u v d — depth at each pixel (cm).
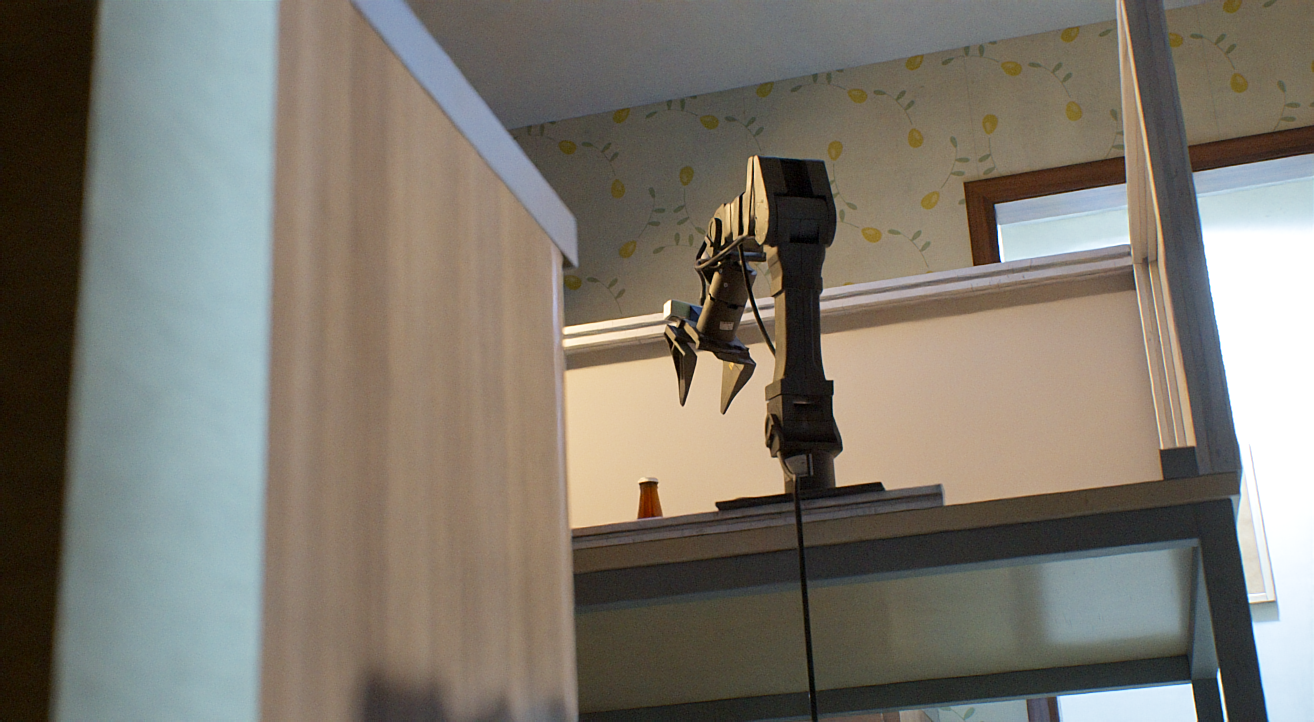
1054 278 310.1
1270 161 389.8
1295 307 486.1
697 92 432.6
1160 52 213.3
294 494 85.0
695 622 241.3
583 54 413.1
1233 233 497.5
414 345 102.7
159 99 62.2
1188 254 204.4
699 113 431.9
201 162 64.5
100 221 57.3
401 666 94.4
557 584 122.0
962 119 412.4
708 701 299.8
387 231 101.1
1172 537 195.5
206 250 63.9
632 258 424.1
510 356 119.1
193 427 61.2
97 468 55.1
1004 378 309.6
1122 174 396.4
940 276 314.5
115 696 54.3
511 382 118.6
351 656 88.6
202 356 62.5
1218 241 497.9
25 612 52.5
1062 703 469.2
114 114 59.1
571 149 438.4
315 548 86.4
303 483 86.1
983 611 243.9
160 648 57.2
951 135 411.8
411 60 108.4
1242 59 398.5
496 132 122.5
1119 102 403.2
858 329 319.6
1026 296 313.3
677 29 404.9
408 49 108.1
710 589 207.5
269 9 72.0
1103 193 400.9
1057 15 407.4
